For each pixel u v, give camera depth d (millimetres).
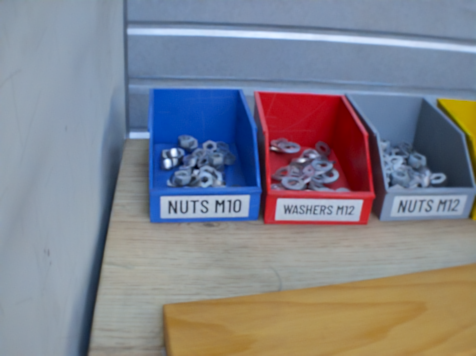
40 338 288
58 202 344
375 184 563
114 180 665
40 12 283
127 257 476
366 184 541
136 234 507
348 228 537
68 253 376
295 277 467
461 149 573
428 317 375
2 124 226
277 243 509
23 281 259
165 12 777
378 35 827
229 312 372
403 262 492
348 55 835
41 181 299
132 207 546
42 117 299
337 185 601
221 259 483
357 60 841
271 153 659
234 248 498
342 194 520
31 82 273
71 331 378
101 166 548
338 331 361
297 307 380
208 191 511
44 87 301
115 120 668
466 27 826
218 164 588
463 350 347
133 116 853
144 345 388
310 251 501
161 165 596
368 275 474
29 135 272
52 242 326
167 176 596
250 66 831
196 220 530
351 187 594
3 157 229
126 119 803
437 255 504
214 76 834
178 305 374
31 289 273
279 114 655
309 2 788
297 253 497
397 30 821
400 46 835
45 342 299
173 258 480
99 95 525
